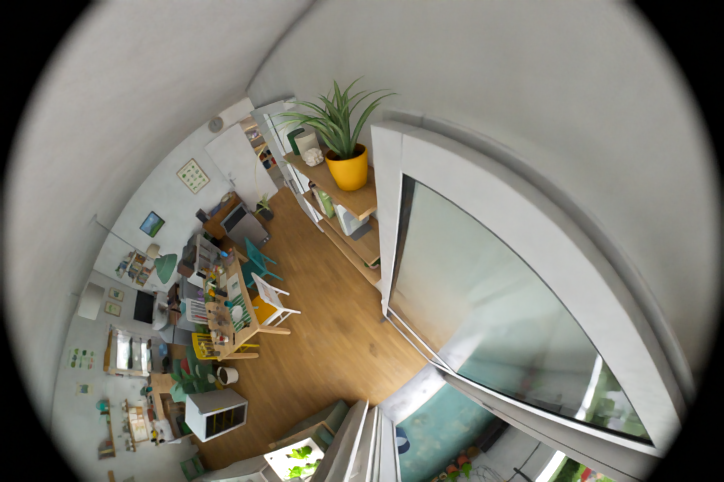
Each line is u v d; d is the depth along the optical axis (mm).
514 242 124
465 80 144
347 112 328
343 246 1155
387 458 558
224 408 949
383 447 676
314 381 1595
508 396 309
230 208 2735
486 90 132
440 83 180
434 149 143
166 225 1897
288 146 1439
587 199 87
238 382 1537
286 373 1656
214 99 659
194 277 1832
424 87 209
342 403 1341
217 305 1487
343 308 2084
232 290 1571
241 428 1086
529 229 101
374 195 471
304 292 2262
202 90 347
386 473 400
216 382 1197
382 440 735
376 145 209
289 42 269
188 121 697
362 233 796
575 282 67
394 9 87
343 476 293
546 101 71
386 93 280
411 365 1594
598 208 73
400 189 242
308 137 562
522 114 115
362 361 1699
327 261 2482
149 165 767
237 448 839
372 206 448
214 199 2610
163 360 1382
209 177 2245
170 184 1611
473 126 201
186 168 1729
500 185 107
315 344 1862
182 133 940
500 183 106
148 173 1069
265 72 542
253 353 1718
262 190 3325
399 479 360
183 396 761
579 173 84
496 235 145
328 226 1269
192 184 2009
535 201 88
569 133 69
